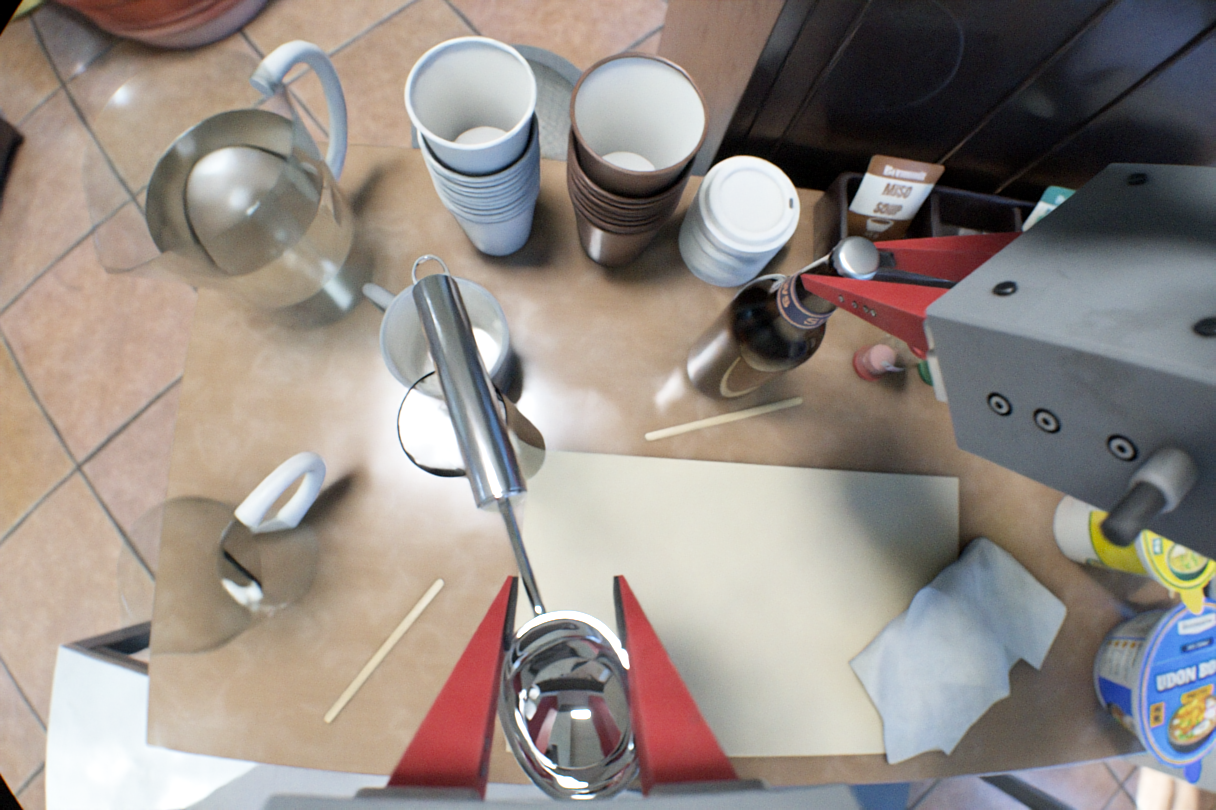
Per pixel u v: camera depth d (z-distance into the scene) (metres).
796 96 0.447
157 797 0.561
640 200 0.368
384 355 0.386
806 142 0.506
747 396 0.503
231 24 1.370
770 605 0.475
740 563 0.477
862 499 0.495
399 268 0.490
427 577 0.457
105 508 1.221
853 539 0.489
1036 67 0.383
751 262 0.465
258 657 0.436
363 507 0.460
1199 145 0.429
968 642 0.478
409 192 0.500
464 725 0.139
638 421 0.491
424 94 0.349
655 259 0.513
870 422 0.510
